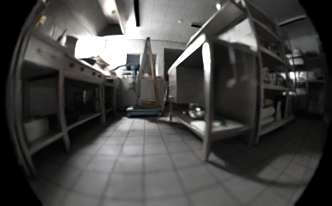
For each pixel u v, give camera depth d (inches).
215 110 55.18
